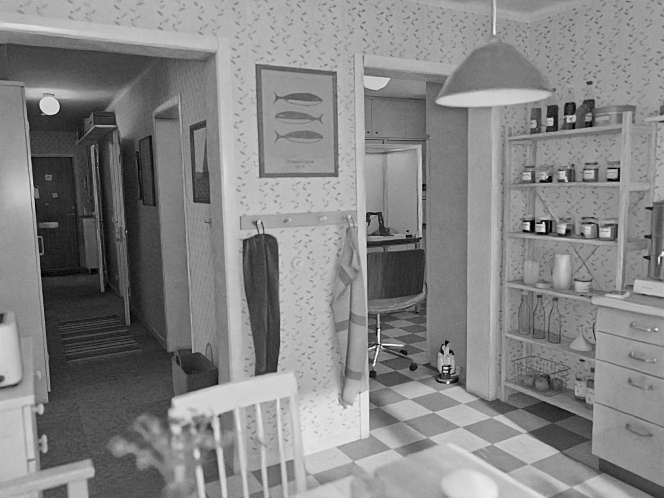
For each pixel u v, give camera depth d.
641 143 2.891
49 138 9.530
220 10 2.480
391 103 6.623
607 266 3.116
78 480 1.540
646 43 2.828
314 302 2.863
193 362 3.680
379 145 5.529
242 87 2.564
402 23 2.979
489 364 3.550
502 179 3.464
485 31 3.281
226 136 2.535
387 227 6.130
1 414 1.526
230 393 1.576
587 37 3.116
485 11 3.261
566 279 3.173
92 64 4.548
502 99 1.754
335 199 2.870
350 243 2.768
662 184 2.811
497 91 1.744
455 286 3.970
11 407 1.530
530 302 3.583
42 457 2.952
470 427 3.197
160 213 4.640
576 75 3.196
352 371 2.889
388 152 6.320
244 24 2.542
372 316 5.908
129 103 5.550
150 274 5.260
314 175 2.767
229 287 2.612
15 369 1.622
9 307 3.542
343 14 2.794
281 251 2.741
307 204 2.790
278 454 2.830
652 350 2.354
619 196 2.745
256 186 2.644
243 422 2.709
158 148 4.578
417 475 1.286
